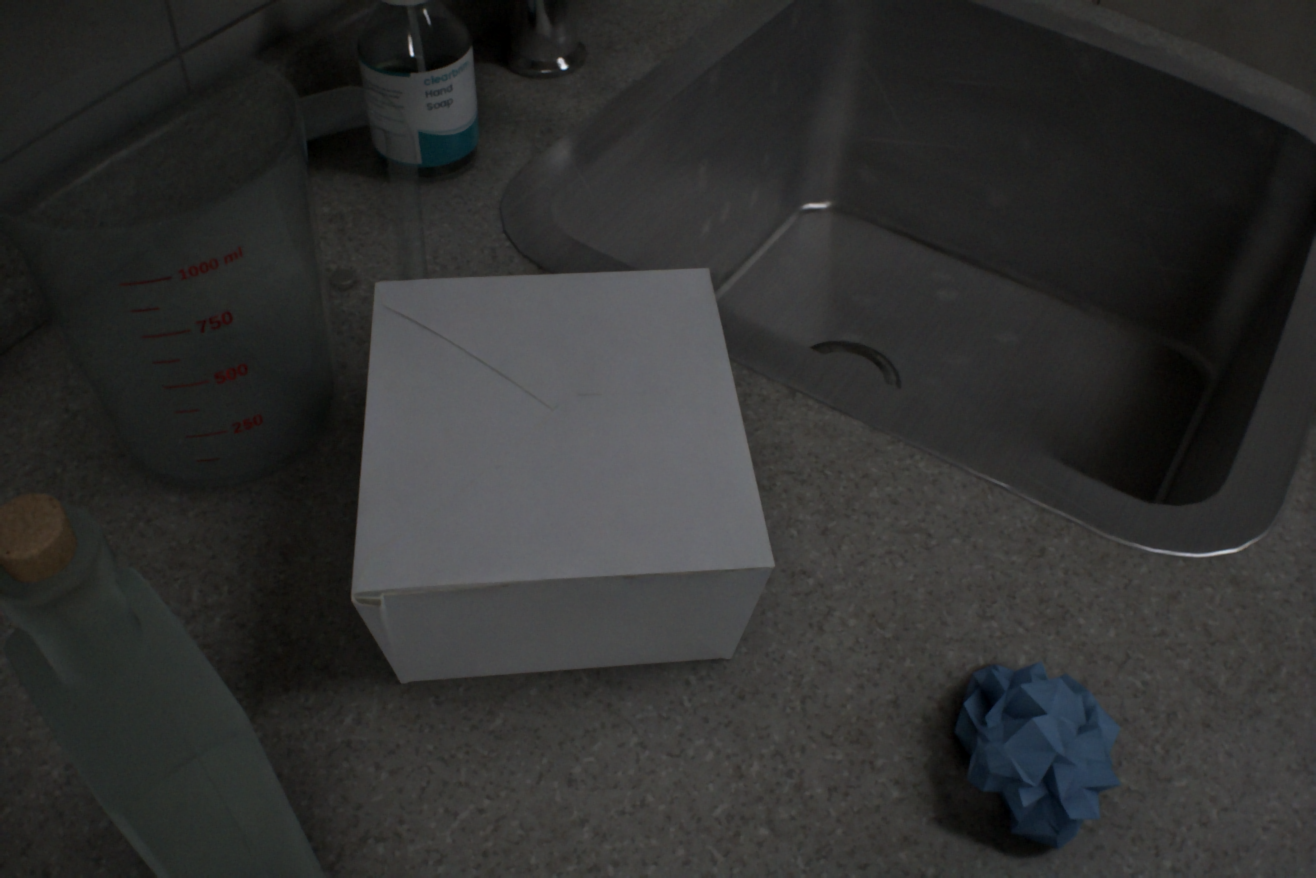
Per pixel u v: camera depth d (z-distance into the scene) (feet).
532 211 2.014
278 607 1.464
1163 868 1.259
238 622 1.447
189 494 1.582
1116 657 1.446
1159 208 2.615
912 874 1.255
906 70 2.781
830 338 2.780
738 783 1.322
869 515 1.589
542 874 1.246
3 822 1.252
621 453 1.350
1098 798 1.233
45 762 1.308
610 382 1.428
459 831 1.275
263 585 1.486
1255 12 5.382
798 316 2.830
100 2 1.680
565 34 2.284
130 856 1.239
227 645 1.425
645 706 1.384
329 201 2.030
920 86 2.785
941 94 2.766
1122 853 1.272
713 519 1.288
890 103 2.860
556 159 2.120
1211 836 1.283
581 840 1.272
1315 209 2.254
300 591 1.481
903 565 1.533
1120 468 2.524
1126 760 1.350
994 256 2.952
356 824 1.277
